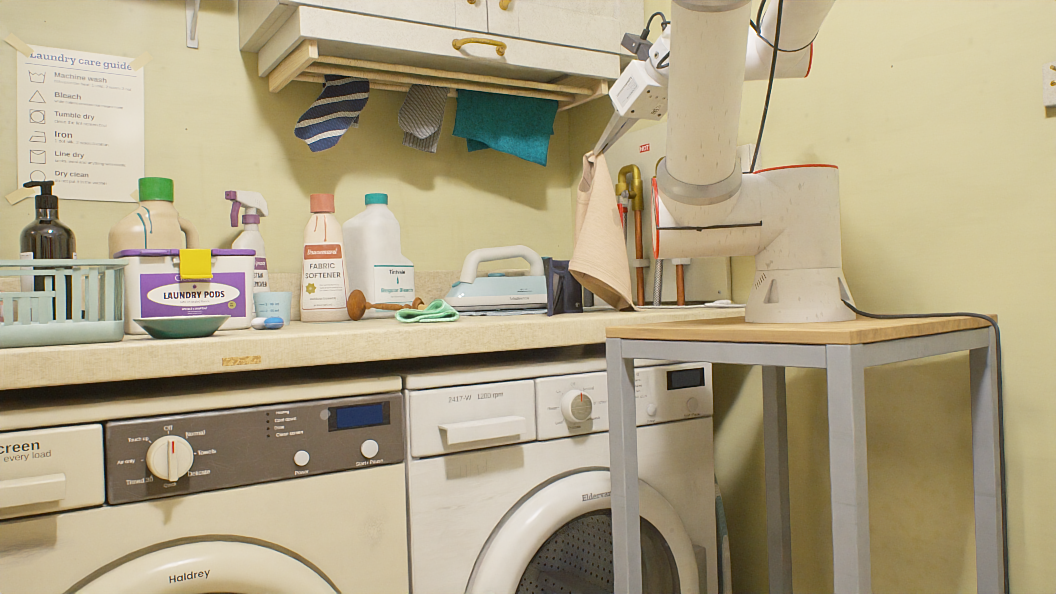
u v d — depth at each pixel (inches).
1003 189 46.14
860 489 34.95
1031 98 44.72
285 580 40.71
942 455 49.69
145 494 38.93
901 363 51.83
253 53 66.04
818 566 57.78
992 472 44.46
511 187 78.70
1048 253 44.21
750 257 62.32
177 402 39.82
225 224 64.66
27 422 36.52
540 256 80.32
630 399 45.34
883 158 52.48
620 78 55.42
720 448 65.63
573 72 67.23
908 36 50.76
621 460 45.05
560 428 51.60
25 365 35.75
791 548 59.79
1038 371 44.83
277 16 57.79
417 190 73.47
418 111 67.36
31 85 57.75
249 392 41.65
